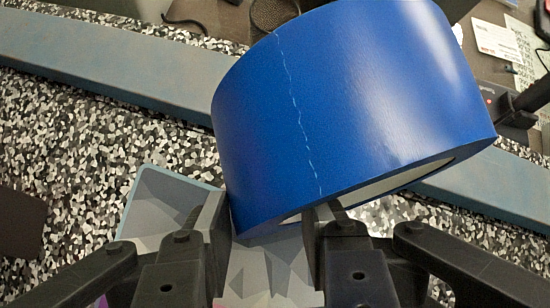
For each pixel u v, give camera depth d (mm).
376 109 80
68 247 256
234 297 254
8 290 238
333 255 62
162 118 300
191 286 54
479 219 292
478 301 55
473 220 291
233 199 112
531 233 290
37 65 278
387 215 287
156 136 294
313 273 98
